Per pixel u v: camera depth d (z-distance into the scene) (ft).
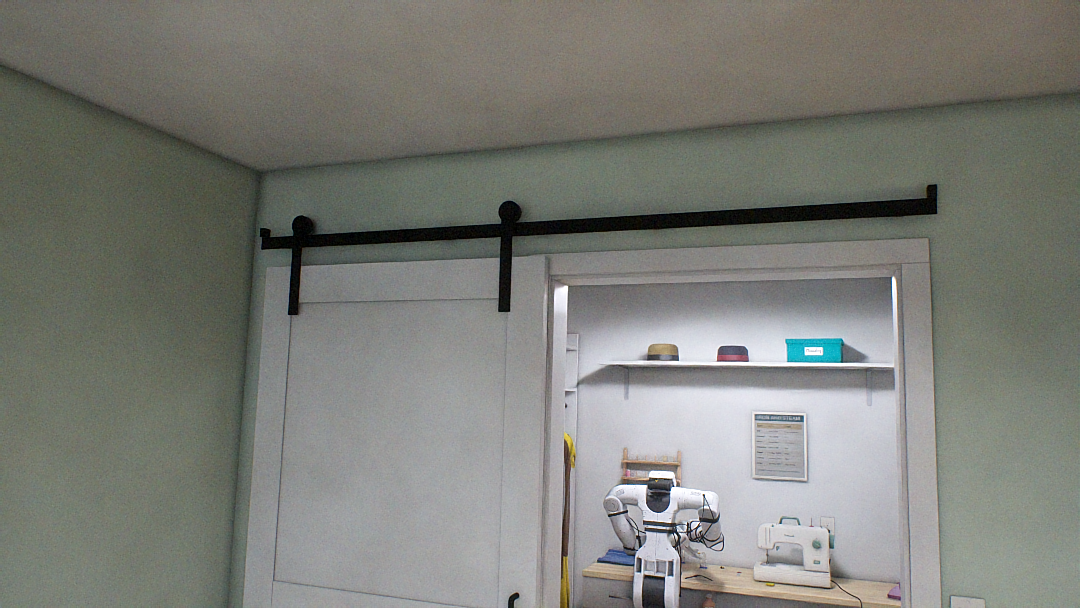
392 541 7.351
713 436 14.766
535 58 5.597
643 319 15.535
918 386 6.036
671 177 6.996
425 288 7.537
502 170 7.621
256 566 7.846
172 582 7.467
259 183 8.704
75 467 6.522
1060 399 5.723
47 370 6.301
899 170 6.315
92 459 6.674
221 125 7.208
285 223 8.503
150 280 7.278
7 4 5.025
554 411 7.212
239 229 8.399
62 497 6.407
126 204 7.040
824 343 13.474
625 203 7.123
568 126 6.970
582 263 7.160
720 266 6.701
